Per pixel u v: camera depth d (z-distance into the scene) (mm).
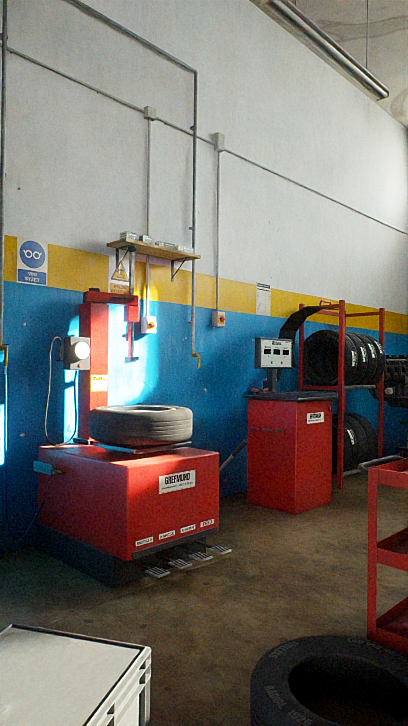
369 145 6275
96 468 2674
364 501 4331
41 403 3208
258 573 2776
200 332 4207
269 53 4847
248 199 4636
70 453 2863
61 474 2863
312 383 5049
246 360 4627
